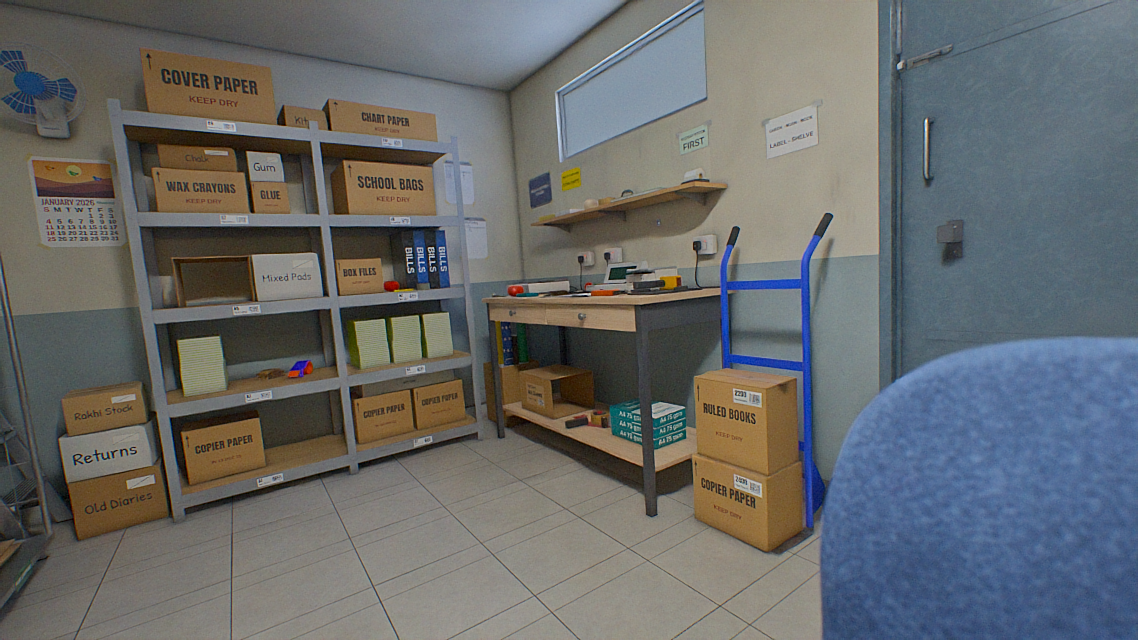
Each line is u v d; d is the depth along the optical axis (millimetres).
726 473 1751
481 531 1934
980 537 425
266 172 2457
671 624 1355
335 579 1679
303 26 2511
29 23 2196
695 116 2243
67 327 2312
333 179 2814
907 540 462
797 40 1821
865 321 1739
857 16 1647
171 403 2184
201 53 2554
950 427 448
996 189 1448
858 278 1742
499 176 3577
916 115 1591
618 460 2565
